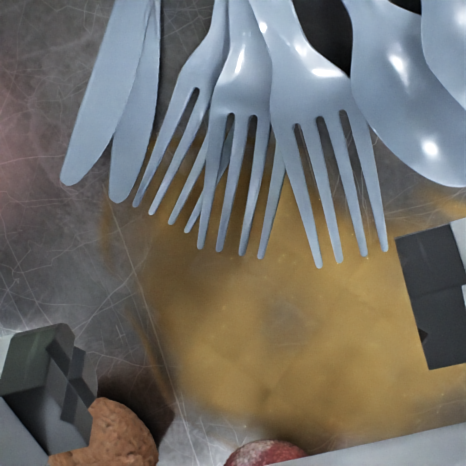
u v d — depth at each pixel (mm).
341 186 264
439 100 240
